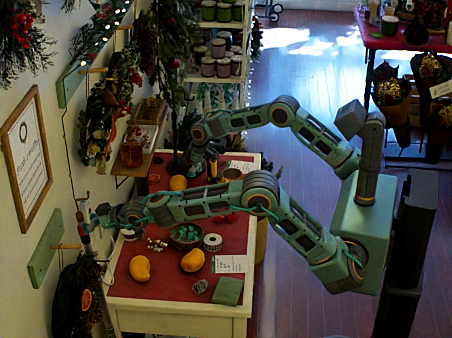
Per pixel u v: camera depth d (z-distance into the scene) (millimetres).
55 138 1677
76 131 1866
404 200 1769
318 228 1690
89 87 1979
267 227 3271
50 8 1571
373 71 4117
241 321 2097
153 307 2073
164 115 2666
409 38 4024
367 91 4332
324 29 6317
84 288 1691
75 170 1874
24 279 1481
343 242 1700
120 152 2415
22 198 1443
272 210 1575
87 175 2007
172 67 2863
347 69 5482
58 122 1695
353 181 1965
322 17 6626
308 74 5381
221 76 3532
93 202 2093
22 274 1467
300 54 5753
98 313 1837
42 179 1576
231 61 3532
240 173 2593
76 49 1818
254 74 5371
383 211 1831
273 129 4570
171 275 2199
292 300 3116
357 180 1840
